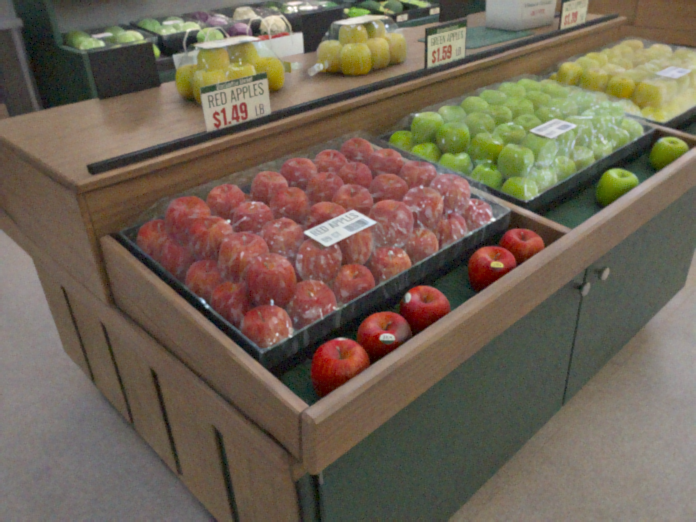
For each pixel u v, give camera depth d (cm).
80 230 98.4
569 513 146.9
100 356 157.8
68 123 119.5
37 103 326.9
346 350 76.0
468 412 119.8
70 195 95.2
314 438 67.7
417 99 141.2
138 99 133.4
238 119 109.7
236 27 363.3
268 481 102.7
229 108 107.6
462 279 99.6
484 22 200.5
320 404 68.2
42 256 125.5
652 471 156.5
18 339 220.1
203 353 82.4
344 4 452.5
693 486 152.0
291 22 410.1
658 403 177.4
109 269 99.3
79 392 193.4
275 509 105.3
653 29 300.7
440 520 128.1
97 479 162.6
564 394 157.3
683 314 214.5
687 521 143.6
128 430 177.8
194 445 126.3
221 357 78.2
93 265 100.5
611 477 155.4
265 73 110.4
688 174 129.9
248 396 76.5
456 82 149.2
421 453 111.6
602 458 160.8
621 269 154.6
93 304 110.0
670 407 175.8
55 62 333.3
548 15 187.3
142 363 131.6
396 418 101.0
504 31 182.8
